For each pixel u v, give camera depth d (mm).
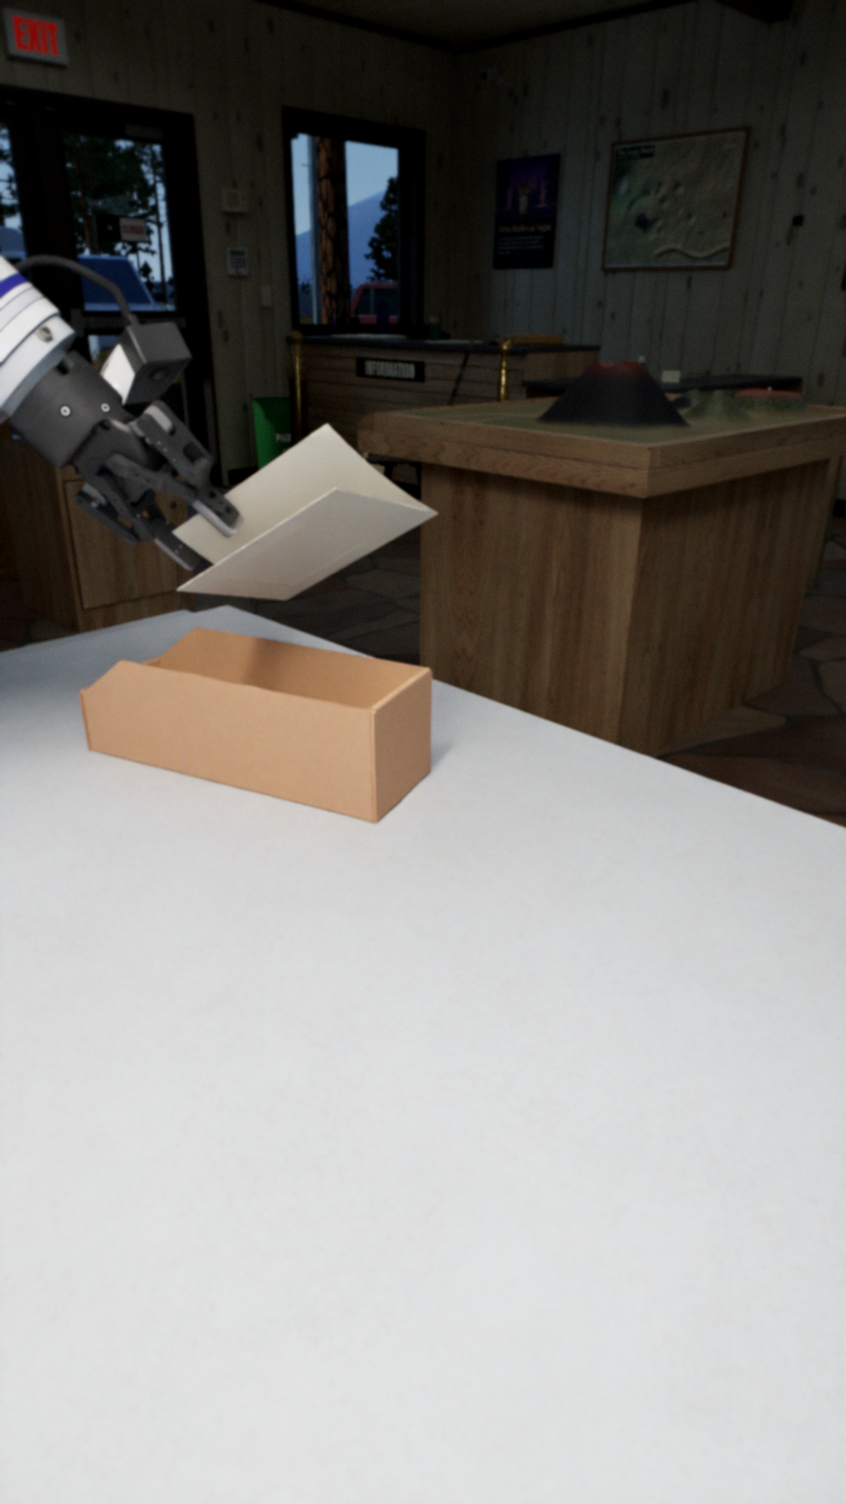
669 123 5653
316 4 5649
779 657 3016
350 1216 431
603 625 2368
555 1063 519
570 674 2493
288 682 867
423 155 6582
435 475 2631
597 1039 537
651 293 6051
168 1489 331
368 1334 381
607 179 6037
